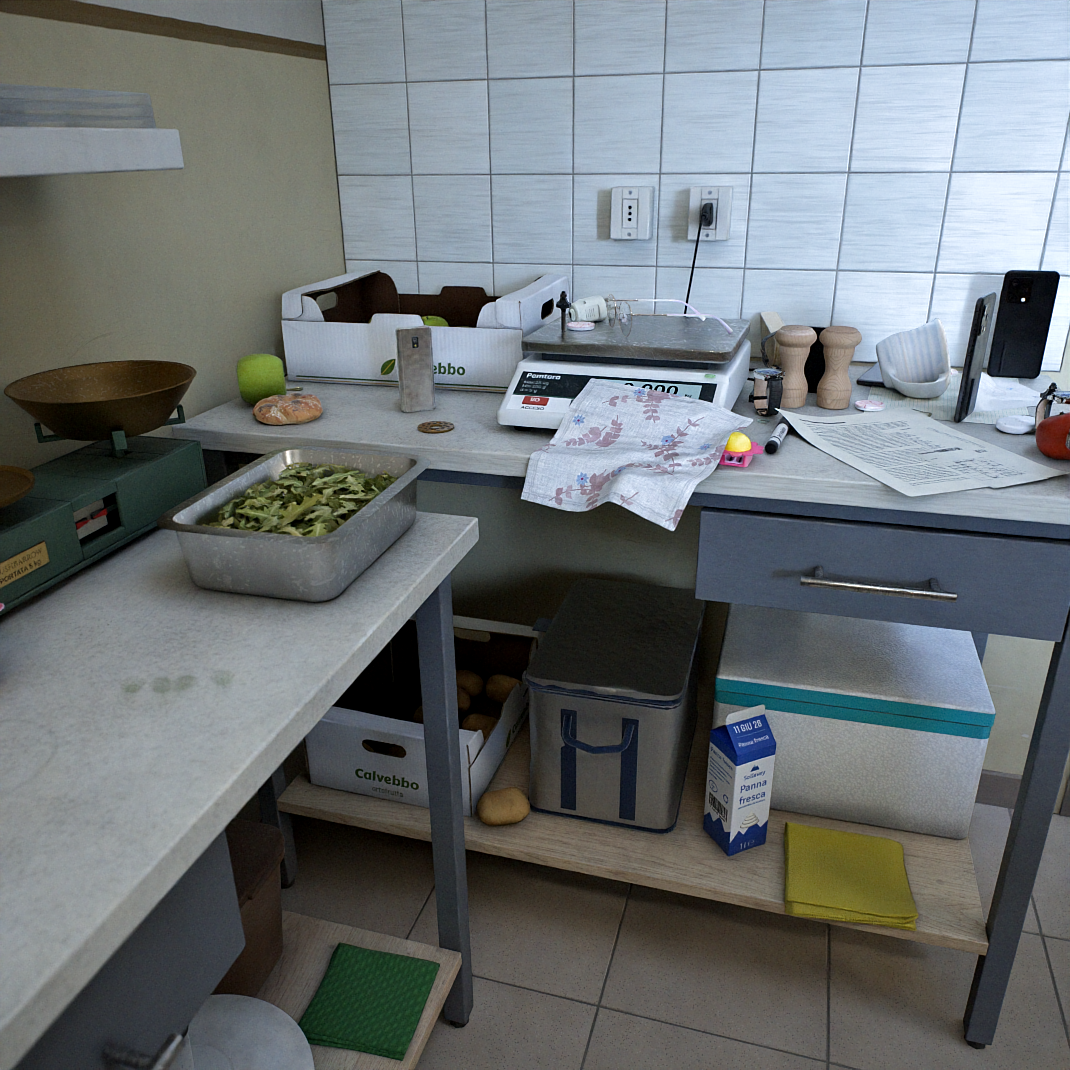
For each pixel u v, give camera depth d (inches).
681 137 59.48
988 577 41.54
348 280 62.53
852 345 49.55
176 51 49.64
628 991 55.90
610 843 56.43
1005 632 42.28
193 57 50.99
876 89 55.37
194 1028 40.03
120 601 35.09
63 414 37.18
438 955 50.78
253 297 58.75
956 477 40.61
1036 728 44.53
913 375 52.66
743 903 52.69
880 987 55.92
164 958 24.97
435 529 41.20
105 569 37.77
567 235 63.97
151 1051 24.84
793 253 60.21
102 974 22.62
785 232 59.86
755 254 60.90
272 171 59.32
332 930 52.49
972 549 41.26
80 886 21.57
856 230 58.62
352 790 61.03
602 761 56.10
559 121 61.26
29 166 31.74
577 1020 54.11
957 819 55.62
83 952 20.18
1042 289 54.69
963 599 42.25
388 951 51.07
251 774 26.02
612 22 58.07
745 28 56.12
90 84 44.17
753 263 61.15
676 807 57.91
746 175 59.27
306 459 42.64
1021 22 52.11
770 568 44.39
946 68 53.97
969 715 52.81
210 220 53.85
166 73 49.07
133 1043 24.06
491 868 65.53
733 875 53.84
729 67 57.16
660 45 57.80
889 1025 53.52
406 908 62.22
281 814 61.47
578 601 63.96
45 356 43.26
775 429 46.00
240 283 57.27
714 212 58.98
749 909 61.72
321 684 29.56
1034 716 67.58
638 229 60.68
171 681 29.78
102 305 46.39
